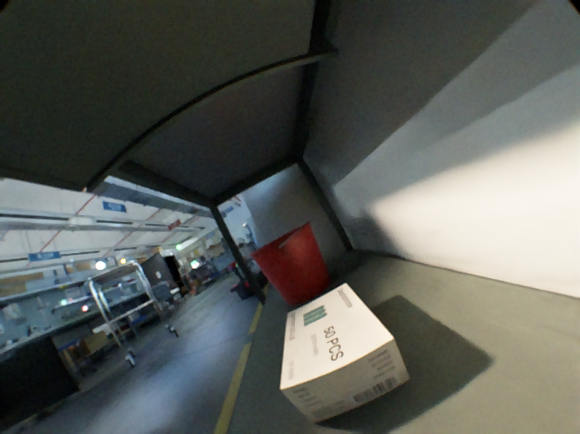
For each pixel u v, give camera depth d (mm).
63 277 1676
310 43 199
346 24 206
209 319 1530
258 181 844
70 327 1543
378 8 147
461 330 153
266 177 847
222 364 650
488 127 130
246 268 821
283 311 564
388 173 381
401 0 120
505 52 80
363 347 156
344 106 382
